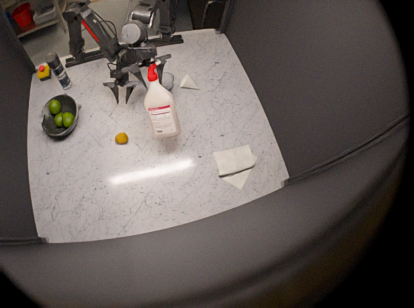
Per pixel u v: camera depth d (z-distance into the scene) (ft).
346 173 0.984
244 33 3.377
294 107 2.584
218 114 3.312
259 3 2.687
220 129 3.207
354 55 1.402
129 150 2.979
